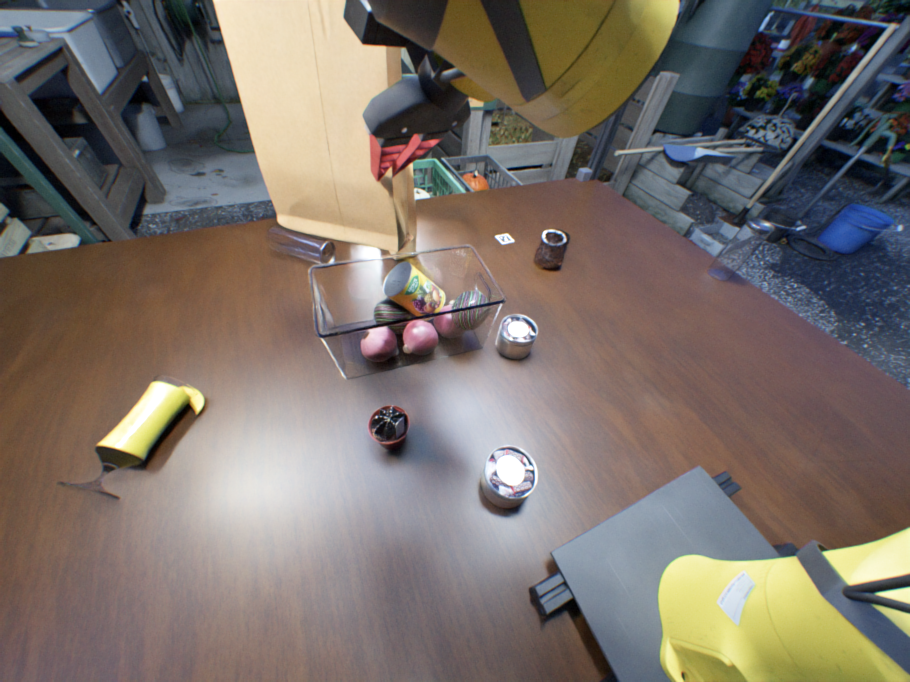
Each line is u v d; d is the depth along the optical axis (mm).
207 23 2988
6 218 1235
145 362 593
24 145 1732
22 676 338
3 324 623
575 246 950
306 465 498
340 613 391
